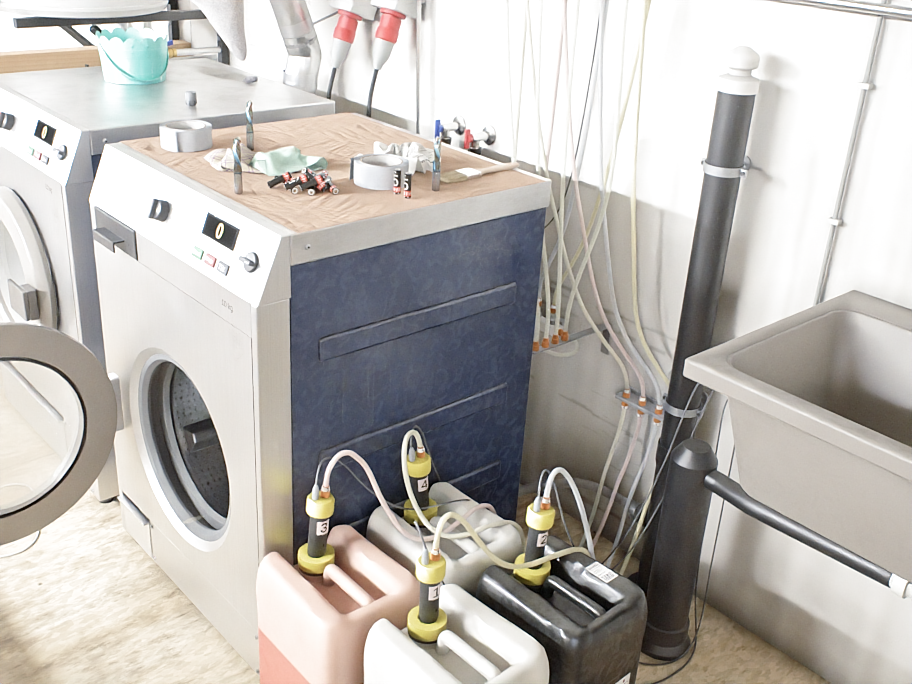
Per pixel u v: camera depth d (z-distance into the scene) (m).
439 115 2.799
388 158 2.055
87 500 2.729
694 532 2.161
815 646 2.261
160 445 2.371
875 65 1.844
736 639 2.367
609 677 1.897
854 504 1.543
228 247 1.821
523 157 2.589
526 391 2.338
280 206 1.864
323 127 2.431
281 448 1.900
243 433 1.903
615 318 2.482
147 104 2.556
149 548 2.462
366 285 1.895
